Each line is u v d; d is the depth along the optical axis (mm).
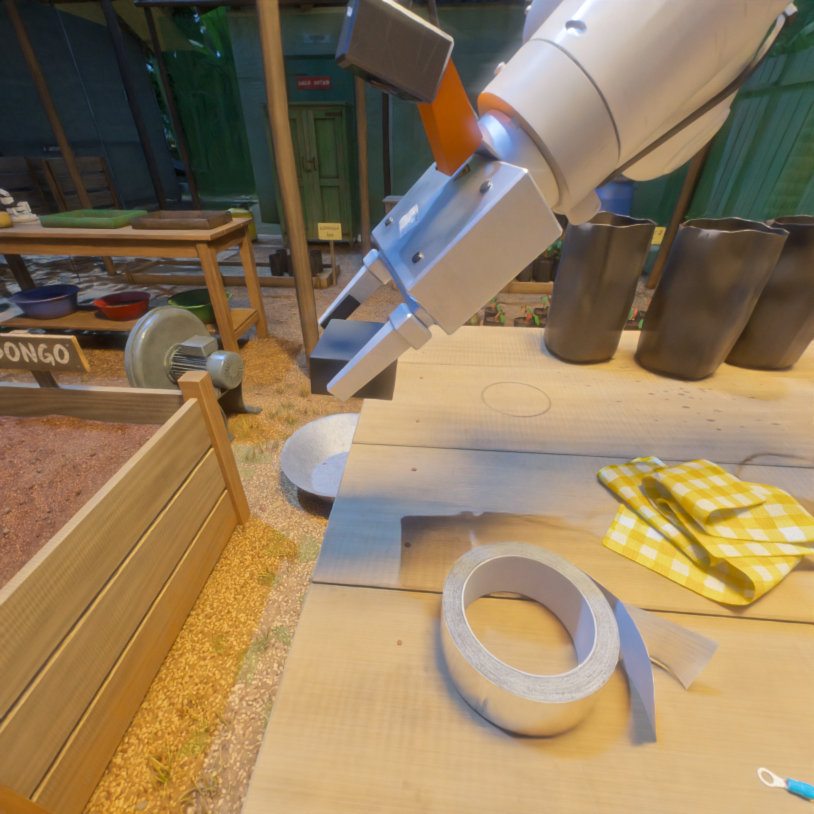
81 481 992
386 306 3235
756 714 235
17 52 5699
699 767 215
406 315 199
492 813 201
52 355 1064
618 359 623
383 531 347
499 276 198
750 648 266
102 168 5303
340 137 4436
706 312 509
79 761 765
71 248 2065
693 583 304
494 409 507
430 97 175
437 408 509
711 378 571
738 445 444
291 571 1232
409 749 222
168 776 833
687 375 558
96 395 1145
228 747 870
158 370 1660
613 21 167
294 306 3256
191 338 1688
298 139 4483
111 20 5631
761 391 541
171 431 991
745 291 490
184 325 1758
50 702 697
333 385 226
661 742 224
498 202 177
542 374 583
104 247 2047
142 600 918
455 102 185
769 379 568
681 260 509
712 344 528
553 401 522
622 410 503
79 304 2695
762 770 213
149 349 1599
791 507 327
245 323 2460
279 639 1062
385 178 5032
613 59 170
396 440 454
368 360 218
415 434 464
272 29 1429
